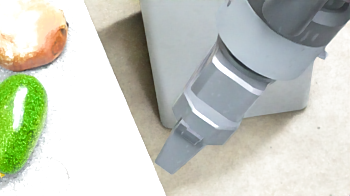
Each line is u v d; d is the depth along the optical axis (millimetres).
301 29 633
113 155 1005
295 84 1909
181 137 741
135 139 1013
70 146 1014
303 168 1965
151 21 1624
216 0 1589
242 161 1983
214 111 718
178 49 1719
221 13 699
